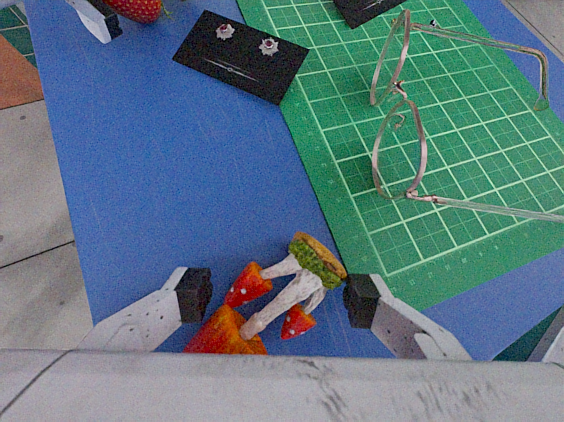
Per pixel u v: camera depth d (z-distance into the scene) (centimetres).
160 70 15.7
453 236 13.7
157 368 5.2
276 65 15.5
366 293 9.0
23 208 105.3
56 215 105.9
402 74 17.8
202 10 18.0
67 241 102.9
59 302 95.0
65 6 16.7
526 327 12.7
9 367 5.0
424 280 12.7
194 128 14.5
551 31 197.0
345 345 11.4
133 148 13.6
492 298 13.0
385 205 13.9
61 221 105.2
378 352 11.5
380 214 13.7
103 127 13.9
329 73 17.0
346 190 14.0
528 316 12.9
